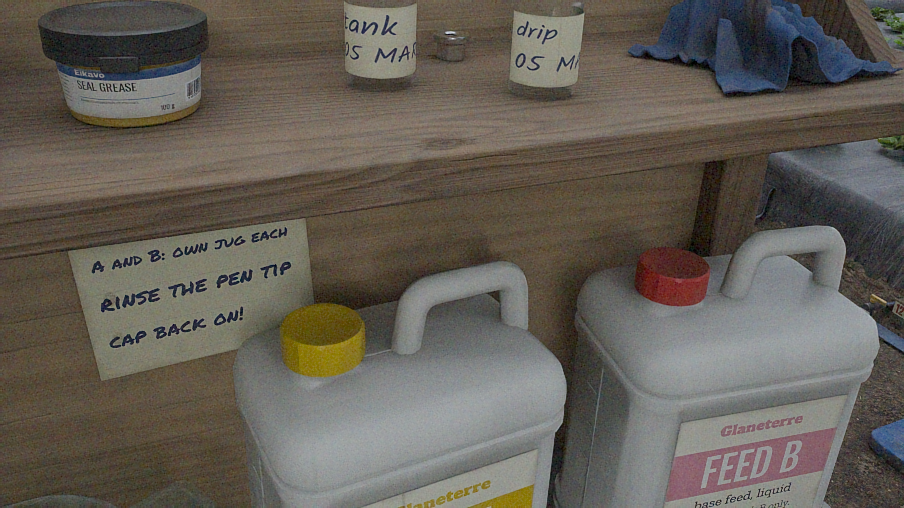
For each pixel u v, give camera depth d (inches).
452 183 14.99
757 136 17.48
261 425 18.37
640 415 21.57
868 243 109.39
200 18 15.45
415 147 14.95
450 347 20.25
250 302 23.08
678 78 19.76
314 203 14.08
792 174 121.54
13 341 20.95
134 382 22.80
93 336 21.68
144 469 24.15
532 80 17.53
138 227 13.05
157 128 15.32
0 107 16.04
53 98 16.64
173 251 21.54
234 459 25.28
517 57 17.55
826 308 22.60
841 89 19.48
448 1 21.63
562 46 17.21
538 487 20.98
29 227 12.38
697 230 28.62
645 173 26.83
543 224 26.08
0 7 17.68
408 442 18.06
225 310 22.88
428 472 18.67
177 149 14.42
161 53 14.71
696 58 20.54
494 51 21.38
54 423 22.38
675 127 16.55
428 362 19.65
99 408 22.72
